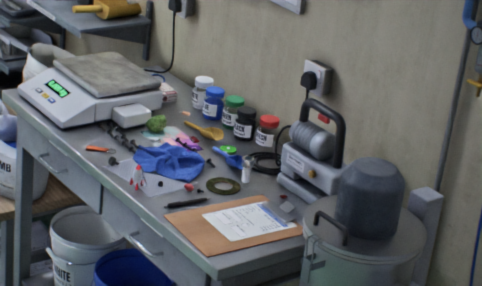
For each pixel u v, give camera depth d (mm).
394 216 2488
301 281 2605
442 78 2820
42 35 4545
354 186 2453
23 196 3659
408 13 2876
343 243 2450
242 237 2838
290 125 3114
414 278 2717
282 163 3110
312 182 3014
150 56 3941
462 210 2846
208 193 3045
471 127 2771
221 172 3170
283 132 3395
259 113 3477
